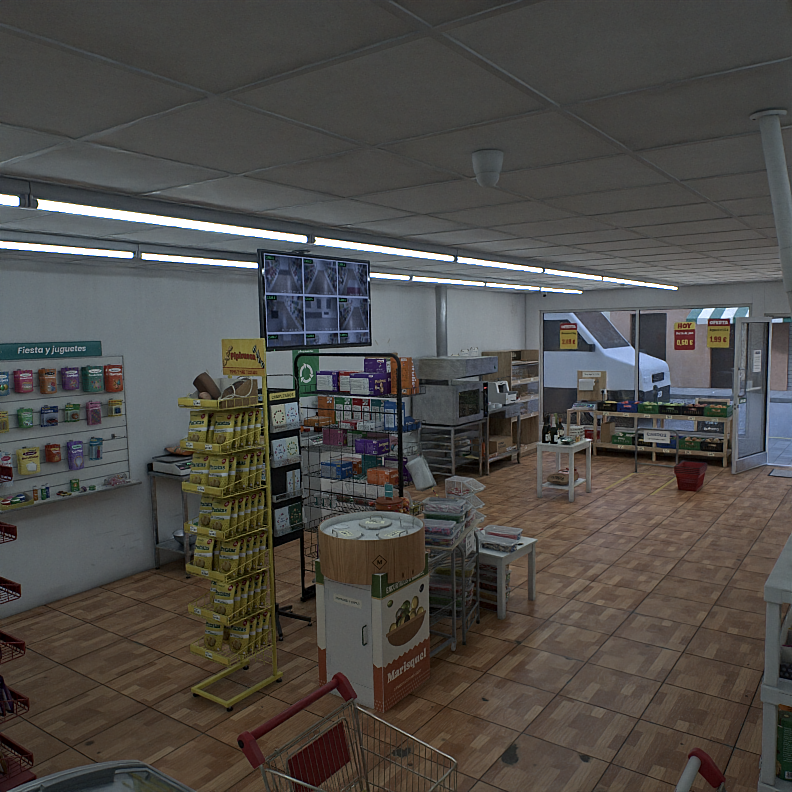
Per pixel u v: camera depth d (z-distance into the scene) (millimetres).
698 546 6454
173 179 2559
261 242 4426
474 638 4640
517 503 8150
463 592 4512
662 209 3458
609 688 3968
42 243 3888
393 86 1623
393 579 3736
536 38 1370
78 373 5422
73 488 5459
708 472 9627
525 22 1297
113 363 5738
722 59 1498
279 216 3438
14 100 1669
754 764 3262
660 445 10473
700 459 10547
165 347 6160
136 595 5521
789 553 2313
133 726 3680
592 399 11298
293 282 4719
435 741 3493
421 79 1581
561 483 8272
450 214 3476
